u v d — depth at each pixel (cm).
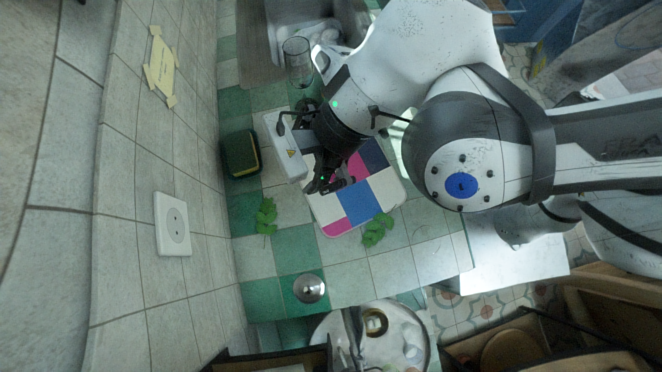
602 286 92.9
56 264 17.6
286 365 34.8
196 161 49.2
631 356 81.2
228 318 45.3
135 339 21.7
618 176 13.9
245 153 60.4
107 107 24.8
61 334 17.2
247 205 61.8
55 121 19.6
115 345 19.6
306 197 62.1
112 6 28.9
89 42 24.5
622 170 13.6
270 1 85.1
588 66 136.2
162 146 36.9
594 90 172.1
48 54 20.3
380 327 78.6
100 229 21.1
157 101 36.9
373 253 58.7
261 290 56.4
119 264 22.5
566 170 14.7
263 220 59.9
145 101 33.3
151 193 31.7
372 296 56.1
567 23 146.6
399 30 21.3
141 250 26.7
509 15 133.7
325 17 98.8
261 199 62.2
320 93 69.9
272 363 34.8
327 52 30.5
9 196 16.0
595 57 130.8
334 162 36.6
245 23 77.6
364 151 65.1
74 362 17.7
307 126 43.1
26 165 17.1
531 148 14.9
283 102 69.3
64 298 17.7
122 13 29.1
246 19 78.1
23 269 16.0
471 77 20.1
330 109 31.5
